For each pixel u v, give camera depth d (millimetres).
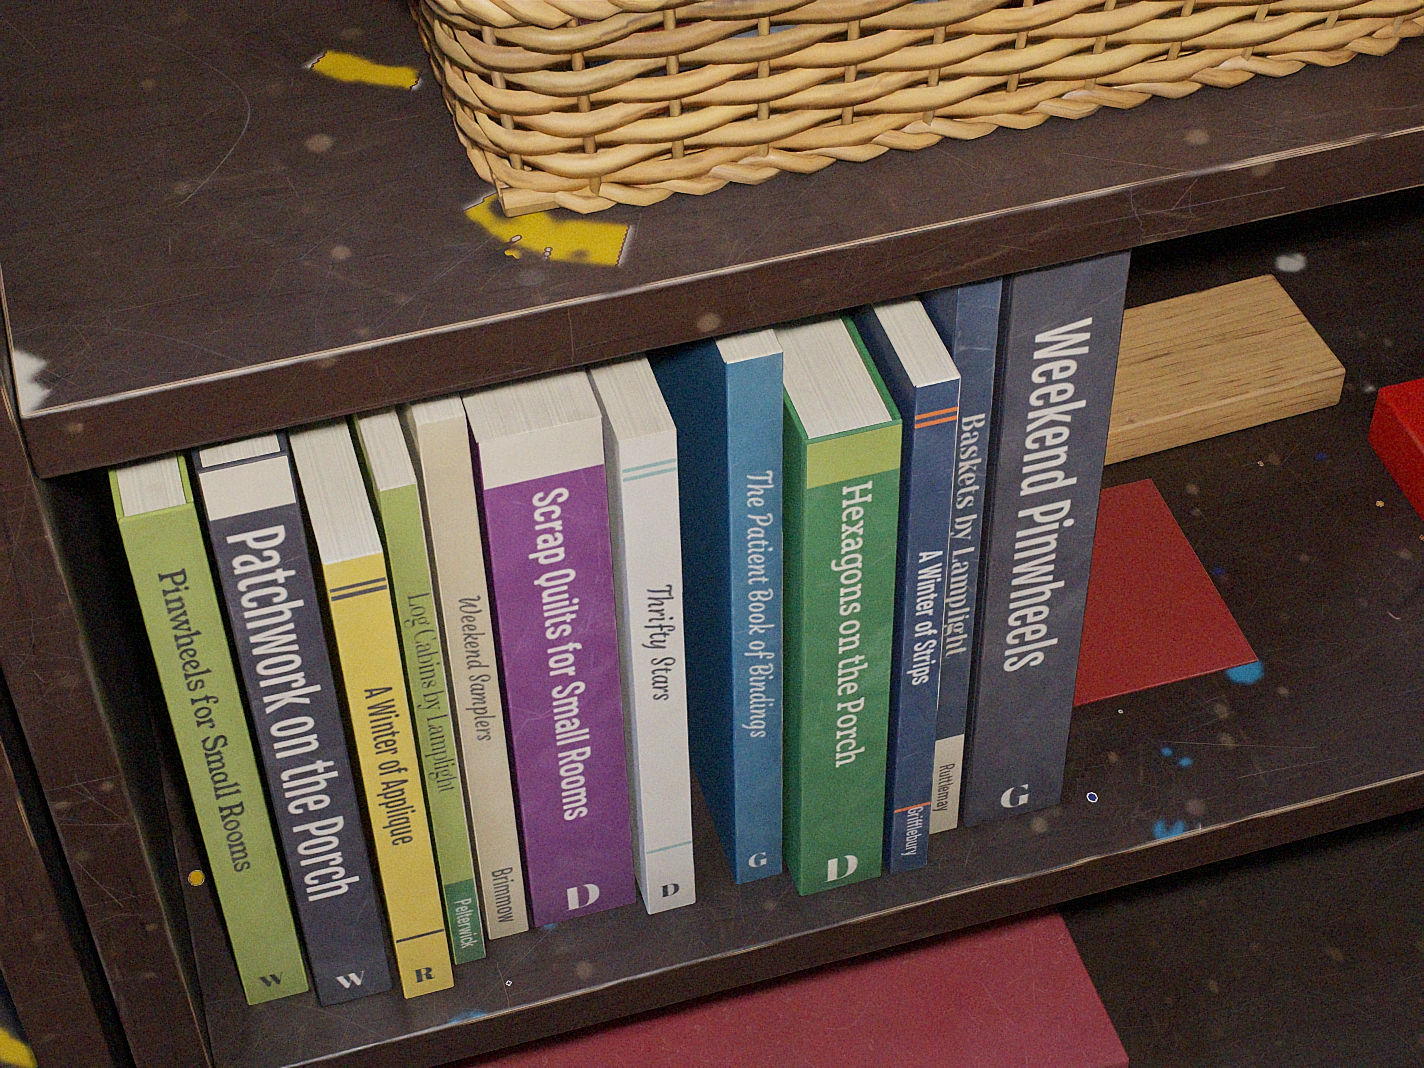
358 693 736
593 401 711
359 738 749
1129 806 898
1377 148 679
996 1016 1090
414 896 810
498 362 642
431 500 710
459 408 693
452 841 810
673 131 642
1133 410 1009
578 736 802
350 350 626
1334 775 906
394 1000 848
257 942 824
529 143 639
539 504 724
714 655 820
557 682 781
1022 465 766
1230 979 1236
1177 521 994
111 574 900
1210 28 671
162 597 704
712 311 651
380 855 791
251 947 825
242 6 728
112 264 649
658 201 661
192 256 651
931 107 663
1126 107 683
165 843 852
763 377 710
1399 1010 1222
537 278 642
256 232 657
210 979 856
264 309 636
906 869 879
